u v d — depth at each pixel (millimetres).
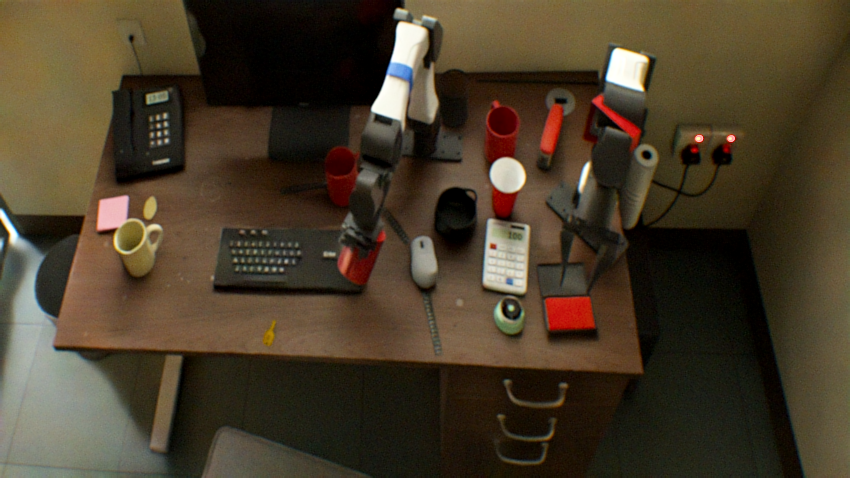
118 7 2026
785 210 2158
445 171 1904
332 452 2332
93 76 2225
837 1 1789
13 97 2327
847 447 1849
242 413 2426
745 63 1949
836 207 1894
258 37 1783
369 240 1518
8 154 2534
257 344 1728
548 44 1968
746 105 2050
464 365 1654
